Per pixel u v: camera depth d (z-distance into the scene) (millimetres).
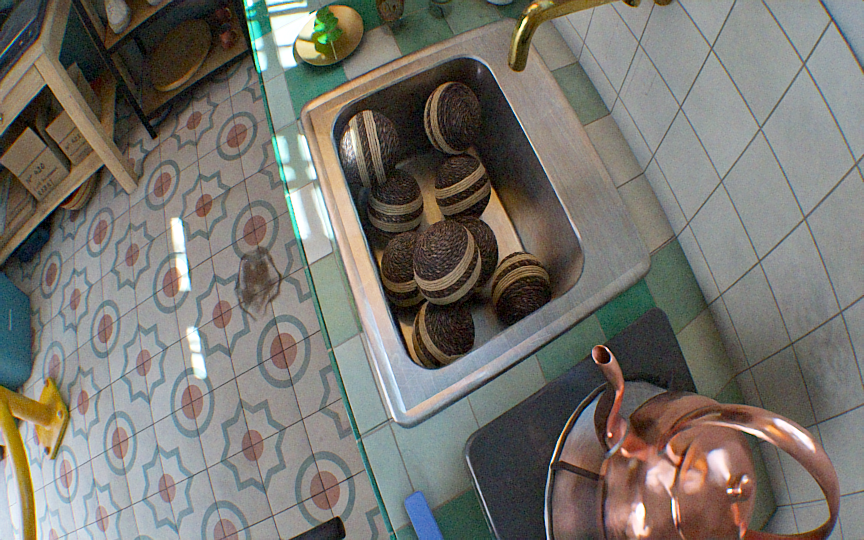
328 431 1349
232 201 1592
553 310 569
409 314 746
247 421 1348
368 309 566
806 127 316
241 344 1426
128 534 1189
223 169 1637
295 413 1363
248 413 1356
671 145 555
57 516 1162
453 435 523
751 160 414
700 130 488
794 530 433
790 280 396
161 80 1619
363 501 1286
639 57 555
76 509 1187
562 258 663
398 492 502
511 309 673
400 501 498
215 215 1574
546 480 445
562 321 563
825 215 319
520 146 683
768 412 196
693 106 486
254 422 1348
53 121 1170
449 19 728
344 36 713
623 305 574
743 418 207
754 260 454
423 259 602
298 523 1256
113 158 1420
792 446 176
